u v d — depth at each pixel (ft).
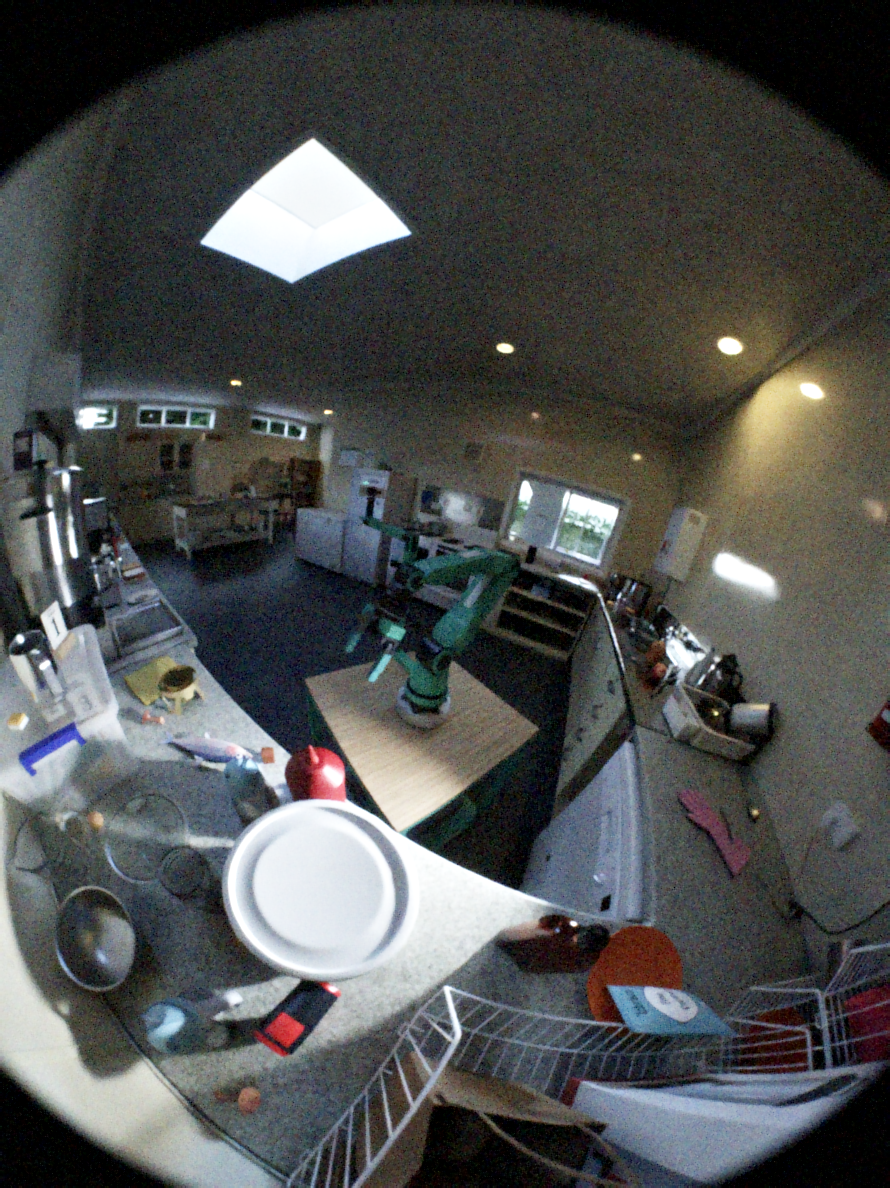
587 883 1.677
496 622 10.346
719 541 4.394
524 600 10.876
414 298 4.140
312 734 3.161
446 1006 0.503
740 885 0.820
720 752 2.189
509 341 5.574
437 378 9.434
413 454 11.651
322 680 2.894
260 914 0.458
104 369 3.444
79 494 1.038
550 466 9.473
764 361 1.800
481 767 2.322
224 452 14.493
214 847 0.905
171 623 2.375
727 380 3.066
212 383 8.929
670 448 7.189
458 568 2.071
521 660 9.315
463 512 11.604
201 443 12.633
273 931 0.427
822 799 0.784
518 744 2.650
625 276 1.952
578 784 3.973
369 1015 0.417
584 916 0.930
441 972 0.664
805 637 1.705
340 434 12.880
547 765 5.409
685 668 4.383
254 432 16.897
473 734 2.678
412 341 6.458
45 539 0.782
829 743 0.967
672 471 7.463
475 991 0.579
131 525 10.632
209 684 1.898
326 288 3.565
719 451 4.536
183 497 9.920
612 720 3.524
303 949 0.409
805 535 1.822
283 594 9.973
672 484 7.631
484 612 2.530
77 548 1.141
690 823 1.453
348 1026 0.346
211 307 3.136
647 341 3.447
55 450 2.156
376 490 2.865
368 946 0.474
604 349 4.499
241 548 14.011
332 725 2.389
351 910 0.569
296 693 5.795
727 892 0.815
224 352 5.997
